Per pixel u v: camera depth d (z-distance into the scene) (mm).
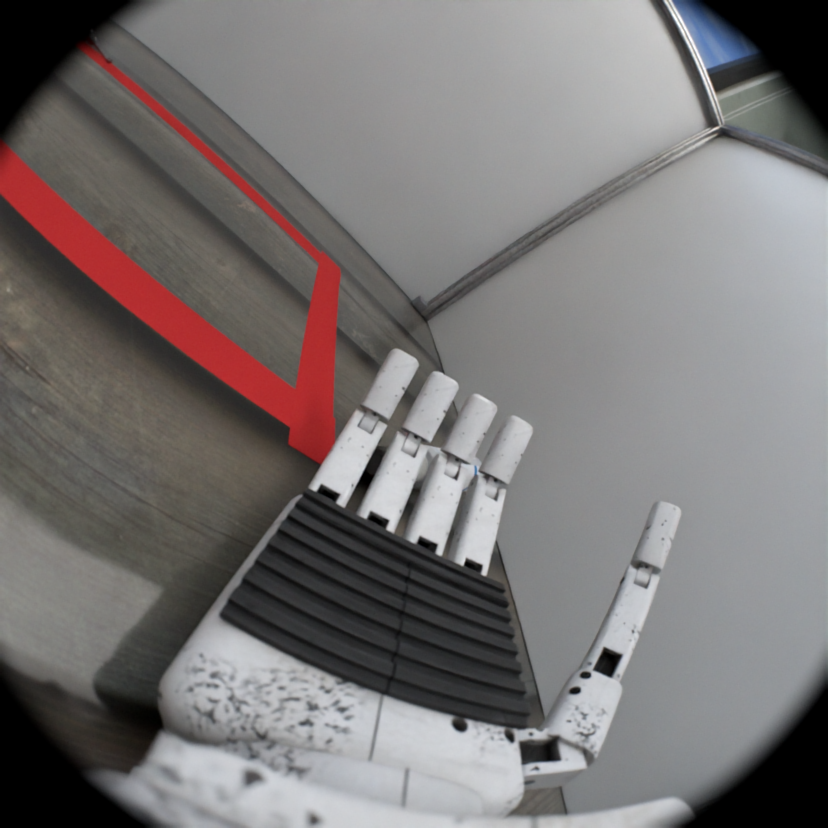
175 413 127
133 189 155
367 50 342
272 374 195
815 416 186
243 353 182
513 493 356
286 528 89
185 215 192
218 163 271
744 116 439
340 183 475
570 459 336
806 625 122
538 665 244
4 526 51
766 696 114
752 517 197
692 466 254
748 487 210
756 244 290
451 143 453
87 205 118
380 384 158
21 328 75
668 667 181
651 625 209
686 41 282
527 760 61
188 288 167
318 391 226
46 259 91
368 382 297
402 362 160
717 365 277
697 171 408
